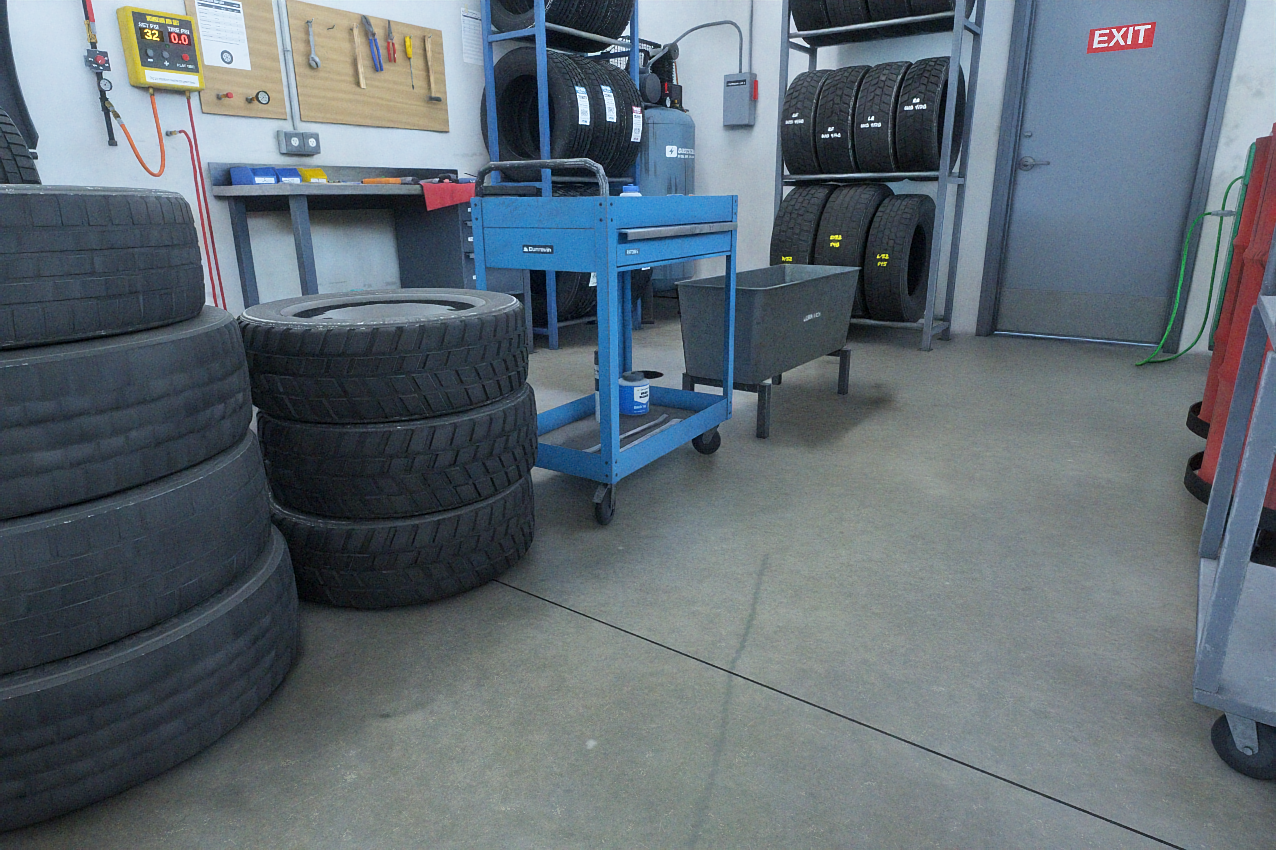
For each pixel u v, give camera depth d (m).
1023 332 4.656
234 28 3.309
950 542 1.909
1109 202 4.244
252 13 3.360
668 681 1.372
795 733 1.237
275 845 1.032
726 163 5.378
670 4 5.339
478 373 1.572
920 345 4.398
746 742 1.217
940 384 3.493
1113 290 4.331
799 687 1.352
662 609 1.612
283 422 1.558
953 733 1.233
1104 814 1.069
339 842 1.036
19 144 2.130
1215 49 3.832
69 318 1.006
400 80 4.008
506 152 4.333
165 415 1.101
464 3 4.269
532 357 4.174
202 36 3.213
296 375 1.476
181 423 1.128
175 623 1.158
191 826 1.065
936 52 4.435
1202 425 2.381
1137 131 4.095
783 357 2.813
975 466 2.438
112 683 1.067
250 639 1.252
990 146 4.387
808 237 4.320
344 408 1.476
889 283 4.137
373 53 3.822
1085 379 3.559
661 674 1.393
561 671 1.404
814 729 1.245
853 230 4.172
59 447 0.994
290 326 1.461
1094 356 4.056
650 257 1.967
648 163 4.957
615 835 1.042
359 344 1.443
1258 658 1.168
